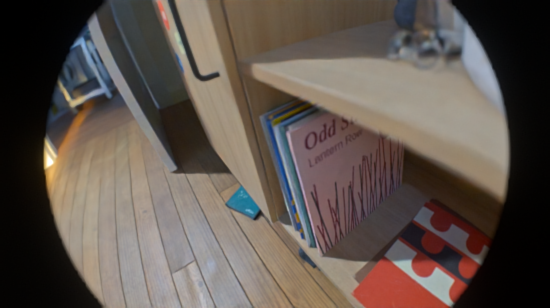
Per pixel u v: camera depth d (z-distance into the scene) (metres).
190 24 0.304
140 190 0.855
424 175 0.560
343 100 0.149
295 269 0.532
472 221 0.426
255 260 0.566
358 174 0.412
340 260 0.425
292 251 0.571
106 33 0.599
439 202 0.481
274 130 0.305
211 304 0.486
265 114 0.330
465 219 0.431
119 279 0.553
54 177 1.052
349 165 0.385
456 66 0.169
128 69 0.914
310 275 0.515
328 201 0.385
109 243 0.659
